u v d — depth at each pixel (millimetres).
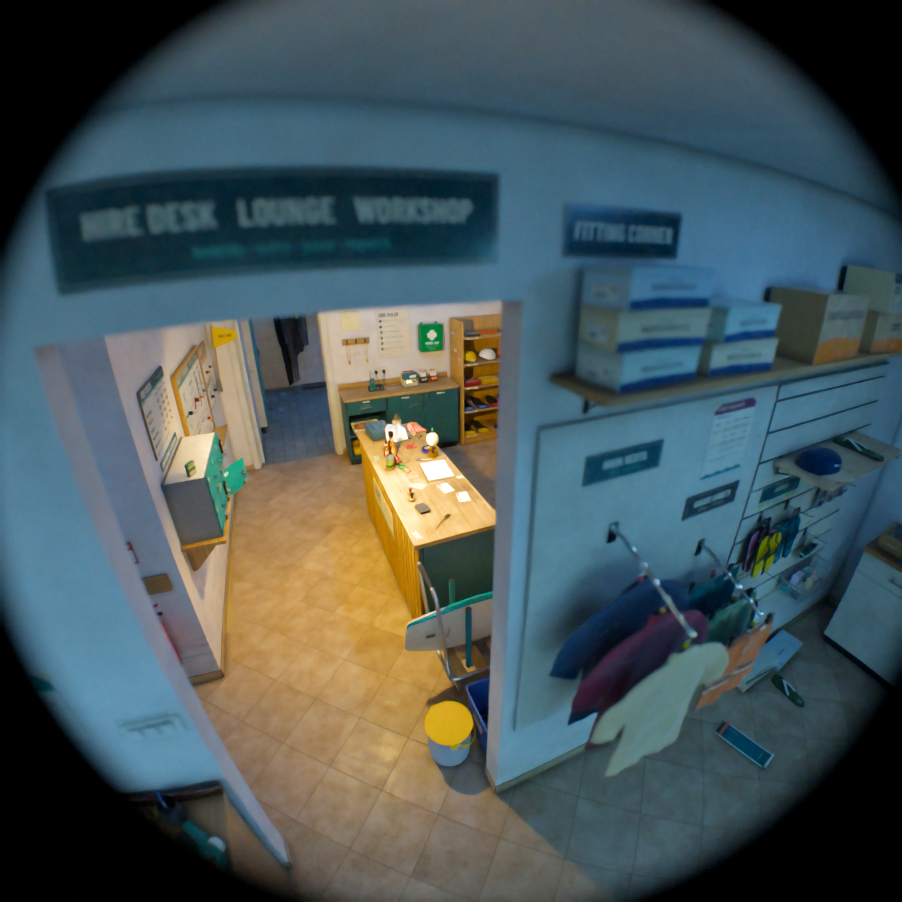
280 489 4968
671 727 1542
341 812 1991
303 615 3246
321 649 2961
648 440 1477
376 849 1832
